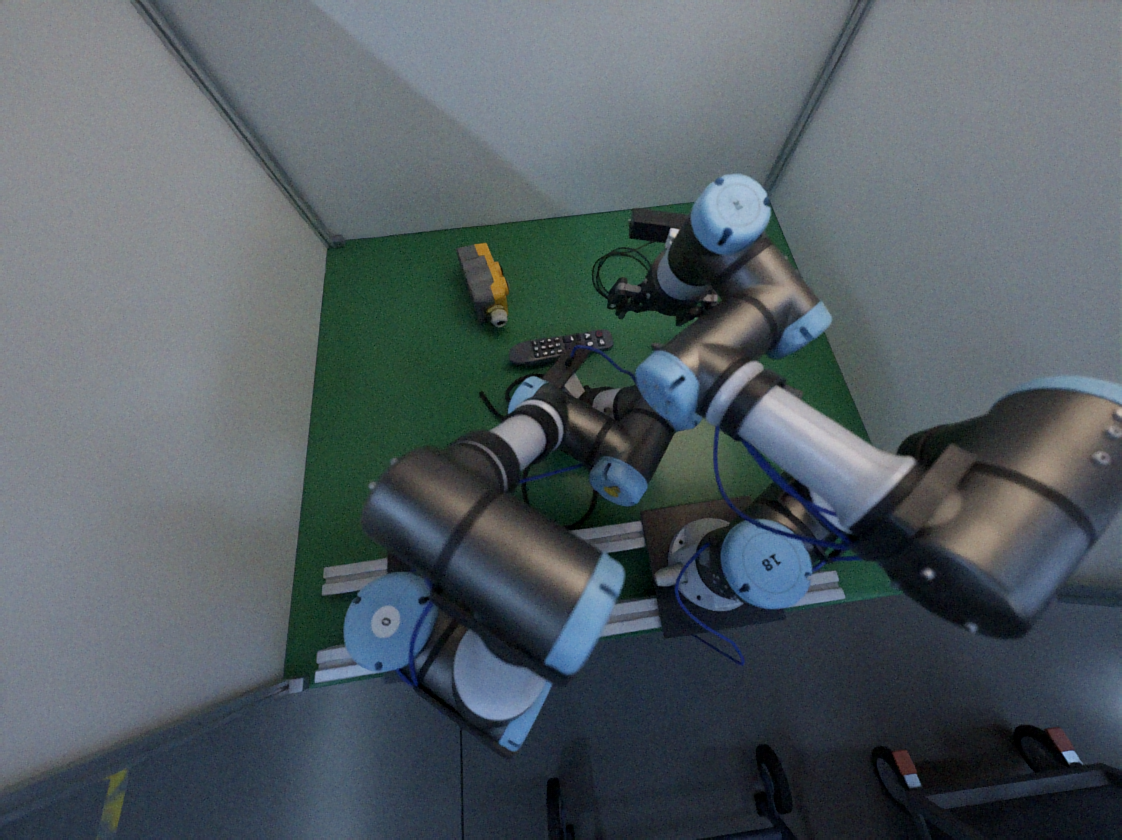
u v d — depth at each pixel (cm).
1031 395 26.8
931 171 56.0
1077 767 104.3
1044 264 45.0
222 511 53.6
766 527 36.7
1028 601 20.6
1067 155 42.1
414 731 121.7
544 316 82.9
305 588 64.7
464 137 73.0
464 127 71.4
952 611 23.0
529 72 65.0
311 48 58.6
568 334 81.3
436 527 24.9
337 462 72.0
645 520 63.7
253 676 55.1
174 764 119.4
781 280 35.1
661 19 61.1
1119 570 42.4
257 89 62.3
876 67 62.4
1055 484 22.5
